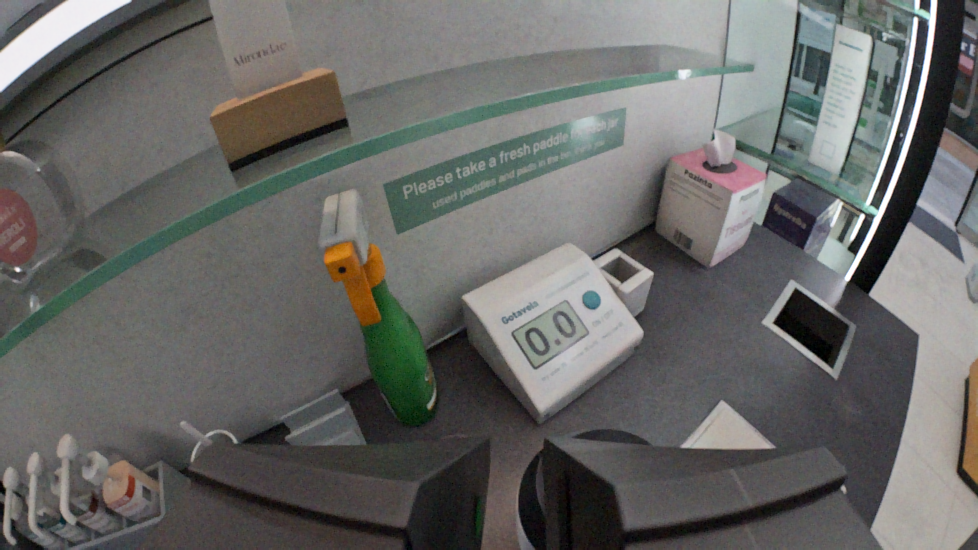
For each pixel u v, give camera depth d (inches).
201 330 9.74
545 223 16.15
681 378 13.26
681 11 13.63
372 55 8.69
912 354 10.42
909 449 27.92
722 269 17.73
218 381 10.94
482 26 9.80
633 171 17.89
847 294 14.65
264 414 12.88
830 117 14.86
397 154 10.74
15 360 5.35
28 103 3.65
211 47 6.29
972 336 34.06
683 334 14.92
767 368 12.69
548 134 13.51
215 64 6.57
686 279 17.52
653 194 20.23
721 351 13.86
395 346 10.82
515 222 15.08
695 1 13.73
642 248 19.82
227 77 6.92
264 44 5.14
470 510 2.40
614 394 13.26
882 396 9.69
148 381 9.18
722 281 17.05
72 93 4.49
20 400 5.68
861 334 12.49
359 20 7.95
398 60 9.15
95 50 4.41
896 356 10.78
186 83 6.37
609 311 14.19
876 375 10.56
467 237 14.08
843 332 13.46
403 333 11.04
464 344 16.05
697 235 17.81
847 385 10.84
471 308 13.73
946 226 66.65
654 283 17.59
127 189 6.59
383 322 10.58
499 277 14.82
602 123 14.78
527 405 12.83
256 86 5.47
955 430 23.95
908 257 60.03
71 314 6.60
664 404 12.54
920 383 34.89
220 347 10.42
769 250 18.42
